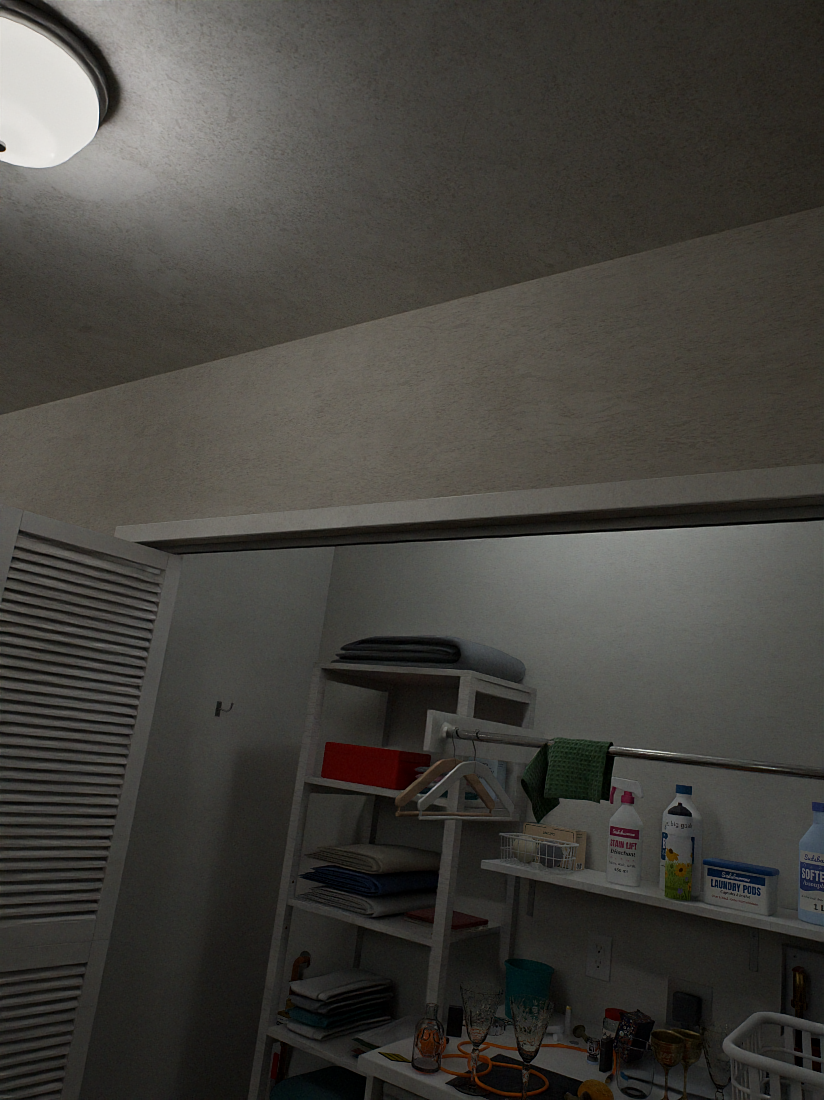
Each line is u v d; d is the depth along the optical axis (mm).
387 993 2535
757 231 1543
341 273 1890
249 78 1356
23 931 1974
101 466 2628
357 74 1321
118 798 2188
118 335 2343
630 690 2428
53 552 2090
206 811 2698
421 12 1195
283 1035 2328
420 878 2491
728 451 1464
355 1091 2337
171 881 2576
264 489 2149
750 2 1117
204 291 2045
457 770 1959
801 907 1882
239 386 2326
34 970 2001
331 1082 2375
